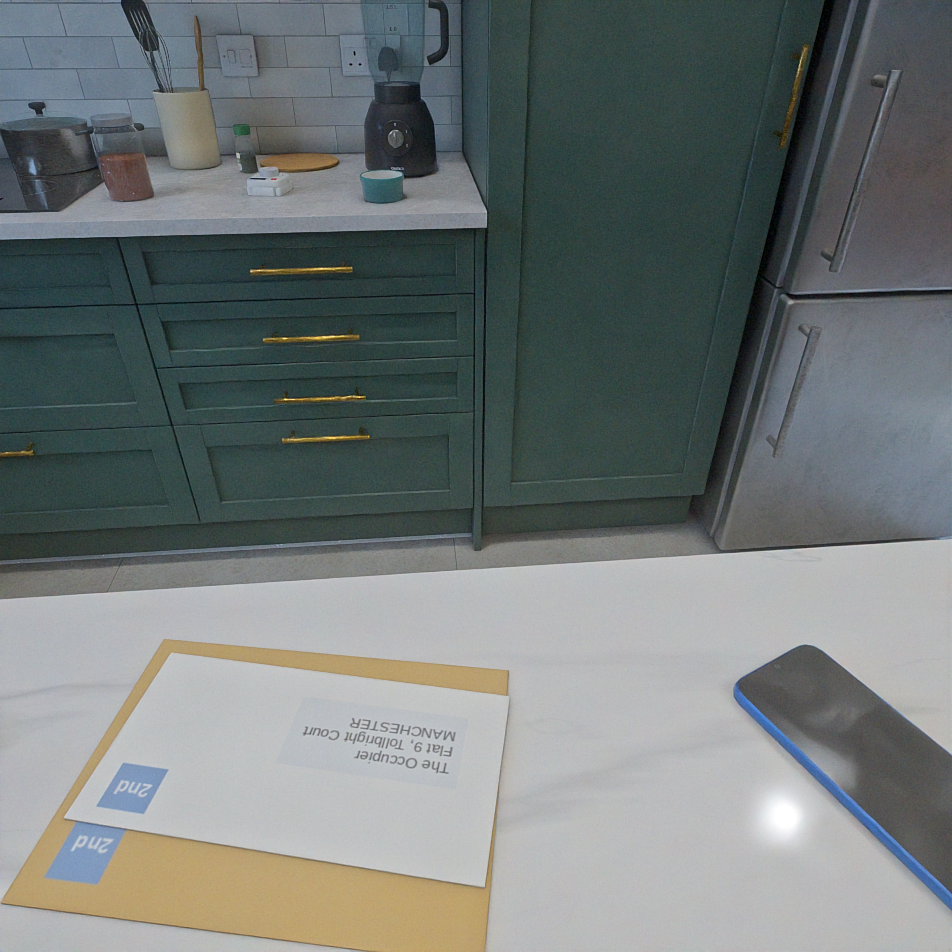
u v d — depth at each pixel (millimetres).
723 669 437
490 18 1186
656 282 1499
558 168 1344
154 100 1573
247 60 1661
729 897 327
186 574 1813
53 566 1837
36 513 1685
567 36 1218
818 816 359
